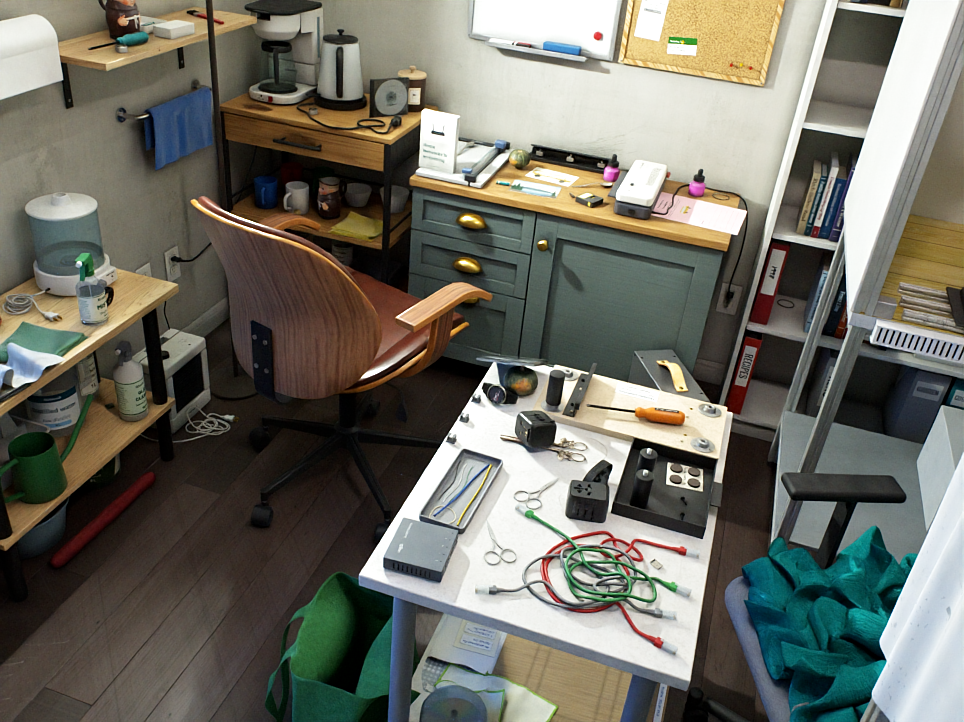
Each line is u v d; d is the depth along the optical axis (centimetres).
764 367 319.4
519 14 287.6
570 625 135.5
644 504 158.6
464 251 285.8
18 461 209.7
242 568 232.4
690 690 200.7
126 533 239.3
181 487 256.7
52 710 192.8
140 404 245.1
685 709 203.6
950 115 227.1
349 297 199.0
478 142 306.4
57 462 216.2
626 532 154.3
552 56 285.9
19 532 207.9
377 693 173.8
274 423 270.4
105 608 217.4
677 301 271.5
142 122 266.5
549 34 287.7
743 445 298.8
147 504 249.5
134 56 223.8
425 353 225.5
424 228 286.5
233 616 218.8
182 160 290.0
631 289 274.5
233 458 269.8
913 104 174.2
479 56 299.7
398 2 299.6
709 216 272.7
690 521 157.9
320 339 208.0
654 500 162.0
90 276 212.3
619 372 290.3
